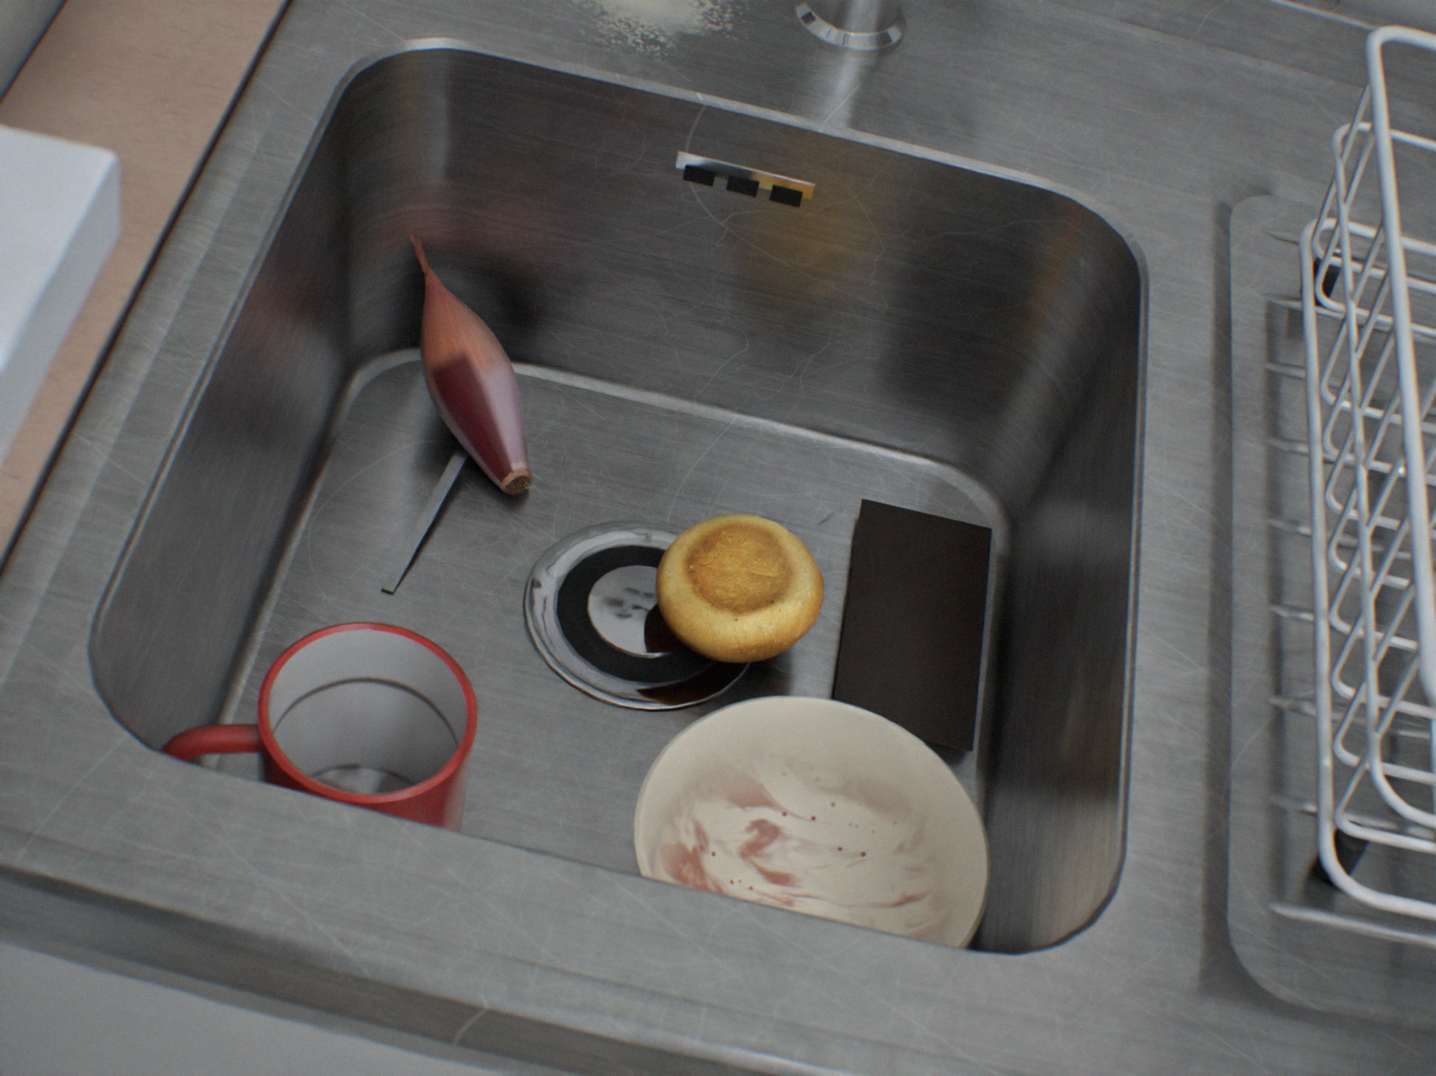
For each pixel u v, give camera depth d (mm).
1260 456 888
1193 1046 694
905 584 1022
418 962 665
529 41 972
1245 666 812
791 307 1037
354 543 992
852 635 997
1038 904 823
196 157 884
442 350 1013
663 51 983
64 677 710
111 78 908
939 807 889
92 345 807
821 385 1065
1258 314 947
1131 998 702
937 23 1035
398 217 1020
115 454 776
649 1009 668
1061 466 999
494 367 1015
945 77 1007
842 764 910
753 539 982
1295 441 894
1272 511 869
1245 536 857
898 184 982
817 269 1020
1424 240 1006
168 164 879
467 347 1012
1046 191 973
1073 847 798
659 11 1001
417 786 798
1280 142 1023
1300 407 912
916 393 1060
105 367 801
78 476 764
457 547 1001
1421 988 730
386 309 1053
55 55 912
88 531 751
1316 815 771
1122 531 857
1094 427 955
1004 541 1060
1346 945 737
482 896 686
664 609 965
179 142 889
